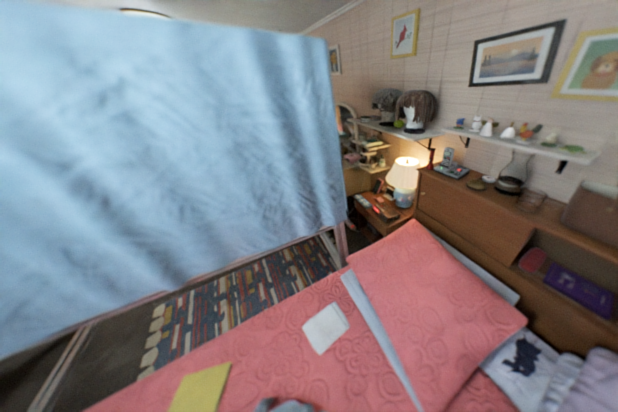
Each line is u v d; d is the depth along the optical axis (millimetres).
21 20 308
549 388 581
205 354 673
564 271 791
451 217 995
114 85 391
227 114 506
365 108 1737
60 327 514
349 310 816
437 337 618
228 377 624
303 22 1889
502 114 856
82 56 355
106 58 371
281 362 663
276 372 640
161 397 585
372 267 865
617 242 548
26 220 405
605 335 611
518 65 739
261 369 646
